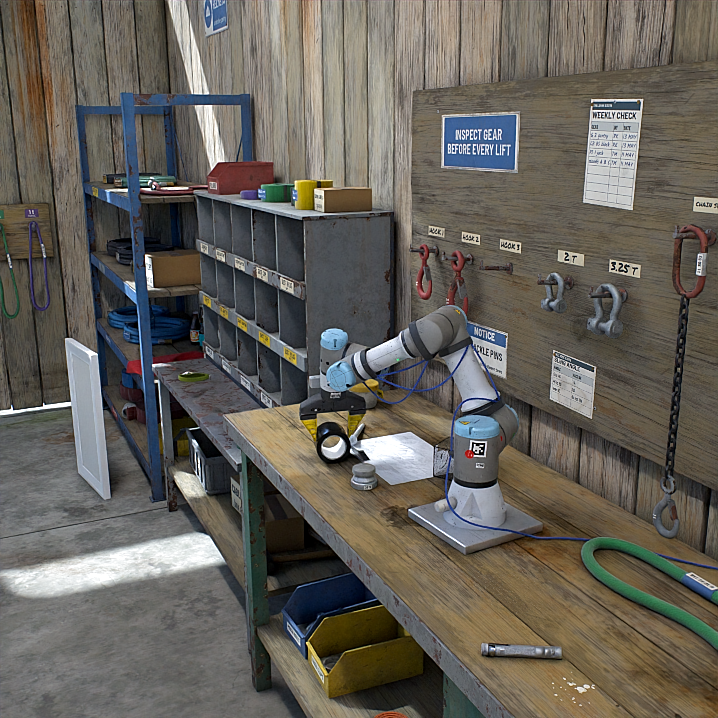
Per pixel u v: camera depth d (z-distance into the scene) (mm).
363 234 2610
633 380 1719
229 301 3556
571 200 1829
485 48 2114
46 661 2801
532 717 1168
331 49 2960
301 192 2705
